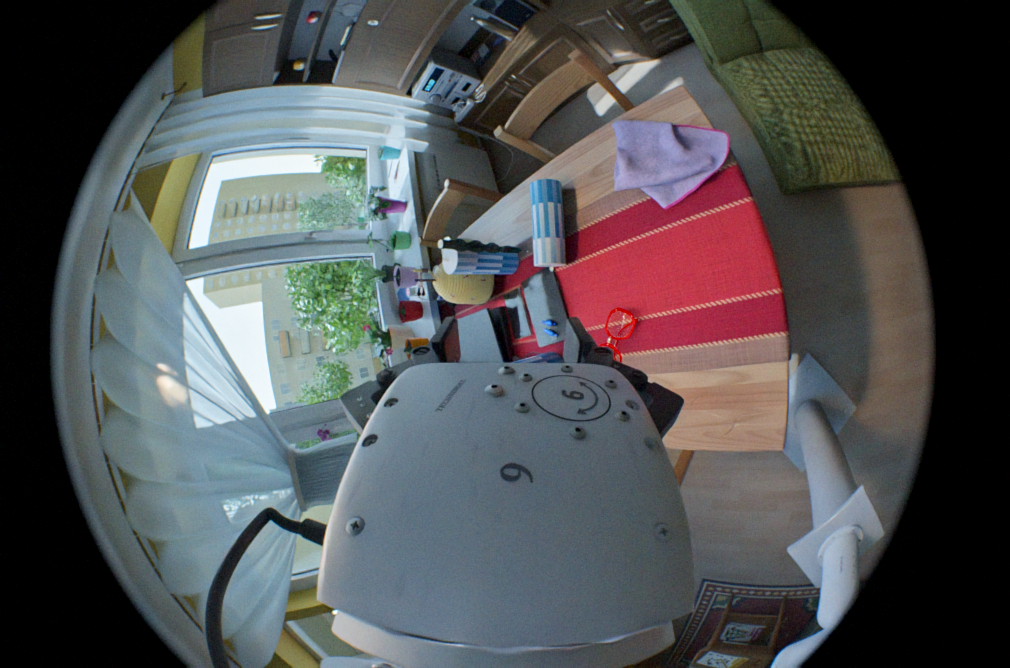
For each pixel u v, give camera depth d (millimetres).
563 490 50
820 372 463
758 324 289
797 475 516
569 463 57
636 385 112
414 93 963
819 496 202
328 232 1123
